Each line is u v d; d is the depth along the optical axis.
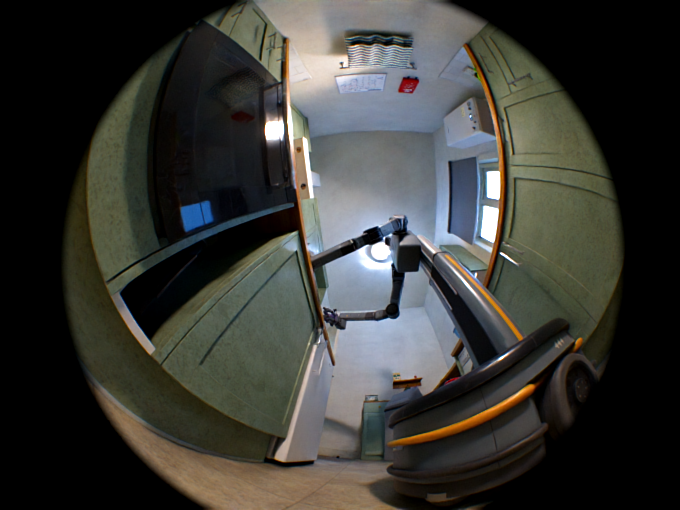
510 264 0.558
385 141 2.175
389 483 0.152
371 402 1.547
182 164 0.147
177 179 0.146
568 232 0.168
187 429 0.096
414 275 3.187
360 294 3.527
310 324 0.846
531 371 0.084
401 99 1.077
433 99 0.942
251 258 0.441
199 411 0.158
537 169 0.251
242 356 0.319
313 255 0.980
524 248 0.442
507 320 0.320
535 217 0.348
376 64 0.519
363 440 1.069
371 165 2.396
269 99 0.340
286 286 0.616
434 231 2.745
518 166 0.361
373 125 1.895
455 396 0.152
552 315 0.242
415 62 0.455
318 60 0.501
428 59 0.379
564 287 0.193
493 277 0.703
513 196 0.462
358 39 0.288
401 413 0.220
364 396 1.863
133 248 0.092
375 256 3.029
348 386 2.054
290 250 0.651
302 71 0.600
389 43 0.294
